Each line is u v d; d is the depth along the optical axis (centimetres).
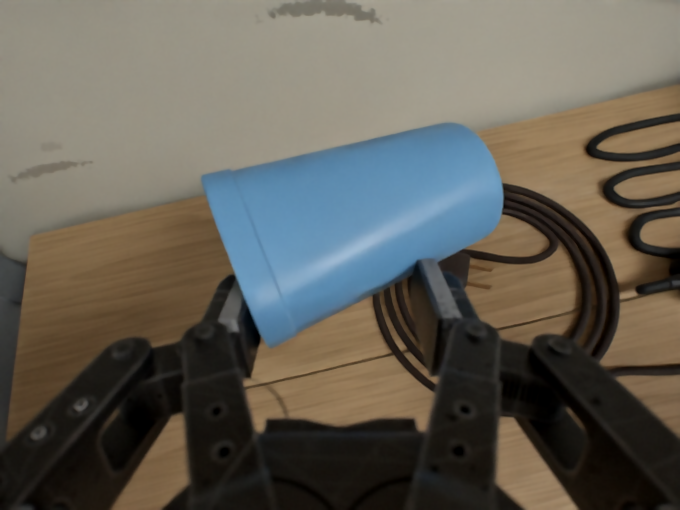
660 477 6.7
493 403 7.5
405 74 26.1
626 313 24.8
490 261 27.0
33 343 27.8
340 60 24.1
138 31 20.0
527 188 29.0
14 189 28.1
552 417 9.8
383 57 24.5
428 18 22.8
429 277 12.6
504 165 29.9
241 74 23.5
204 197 31.4
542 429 9.7
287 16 20.9
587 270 26.2
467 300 12.1
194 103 24.7
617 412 7.8
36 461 7.1
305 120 28.0
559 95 31.4
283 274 11.8
